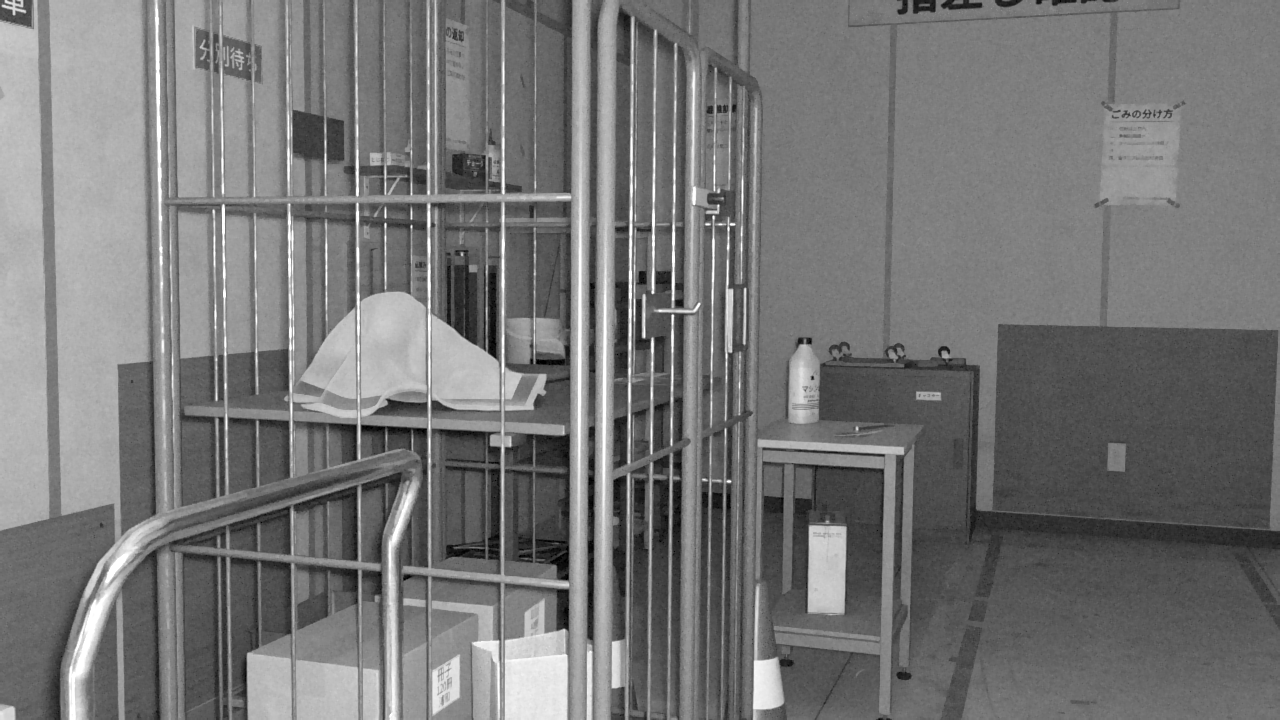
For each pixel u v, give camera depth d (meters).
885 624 2.995
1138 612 4.079
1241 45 4.988
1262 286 5.019
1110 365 5.220
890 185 5.468
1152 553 4.954
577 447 1.521
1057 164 5.241
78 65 2.528
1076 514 5.302
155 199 1.693
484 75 4.284
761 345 5.703
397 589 1.417
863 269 5.531
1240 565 4.759
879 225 5.496
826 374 5.213
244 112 3.042
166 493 1.723
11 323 2.387
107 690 2.655
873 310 5.528
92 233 2.579
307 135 2.059
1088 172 5.204
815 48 5.538
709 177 5.729
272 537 3.199
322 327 3.392
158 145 1.689
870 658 3.563
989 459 5.407
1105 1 5.132
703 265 1.907
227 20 2.970
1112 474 5.245
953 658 3.566
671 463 1.811
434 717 1.880
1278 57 4.949
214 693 2.996
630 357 1.618
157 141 1.688
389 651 1.419
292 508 1.667
